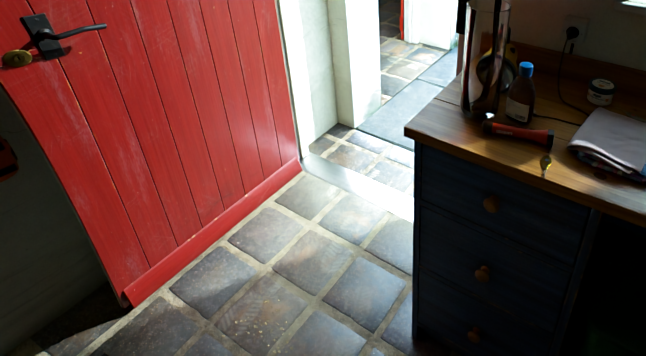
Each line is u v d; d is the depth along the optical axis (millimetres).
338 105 2466
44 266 1452
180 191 1596
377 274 1661
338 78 2370
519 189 949
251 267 1681
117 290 1484
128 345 1438
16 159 1257
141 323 1492
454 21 3336
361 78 2393
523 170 887
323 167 2182
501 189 976
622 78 1145
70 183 1264
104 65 1256
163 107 1454
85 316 1529
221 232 1787
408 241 1796
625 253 1201
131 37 1302
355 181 2095
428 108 1084
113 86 1292
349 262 1709
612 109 1089
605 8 1114
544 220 948
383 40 3558
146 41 1345
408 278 1650
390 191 2038
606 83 1108
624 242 1234
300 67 2127
